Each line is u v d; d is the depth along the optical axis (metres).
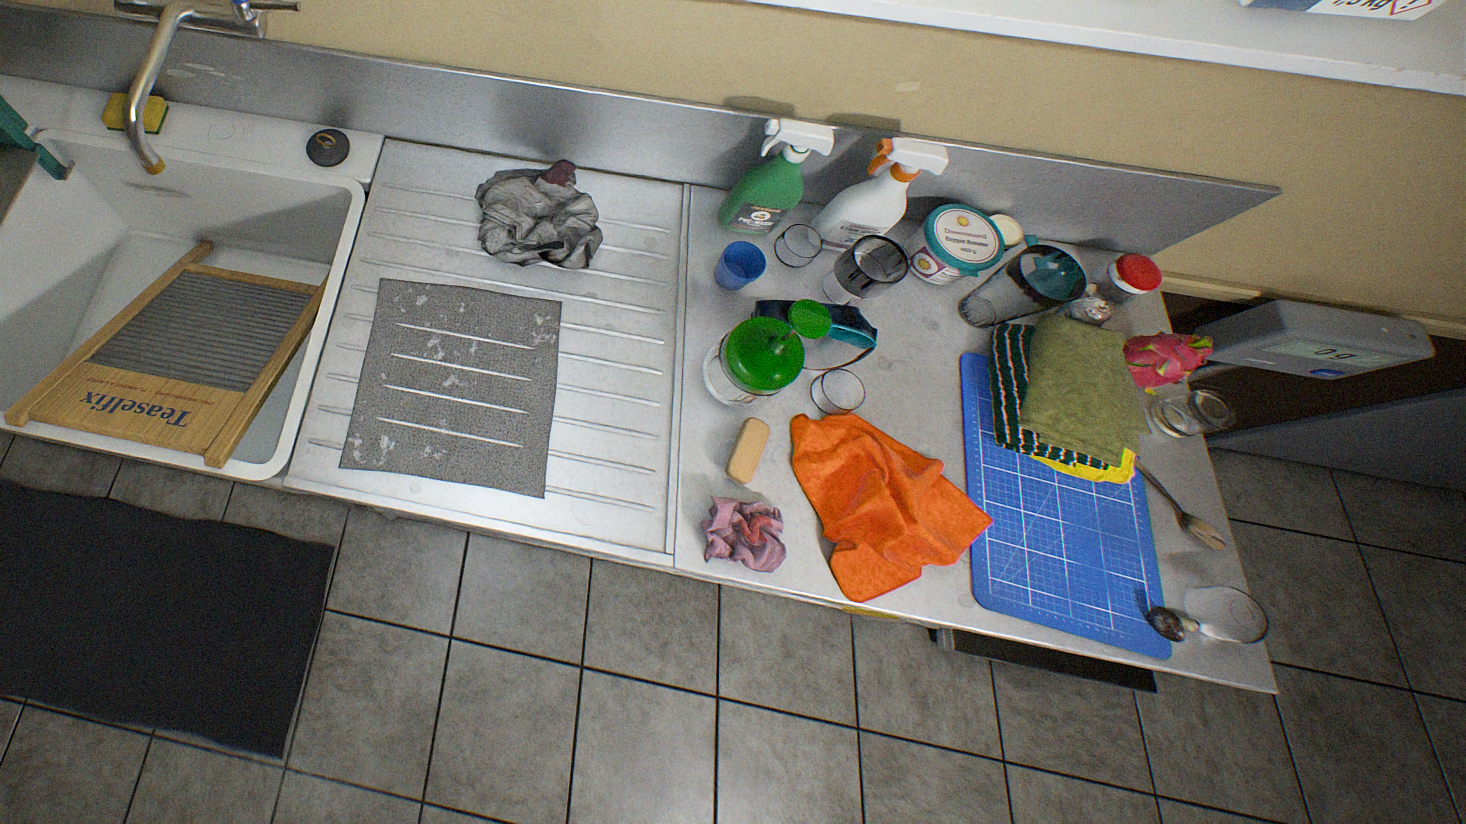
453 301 1.076
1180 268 1.137
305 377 1.020
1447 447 1.547
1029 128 0.923
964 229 1.032
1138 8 0.581
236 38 1.062
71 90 1.270
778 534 0.904
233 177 1.216
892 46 0.845
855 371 1.020
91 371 1.069
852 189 1.010
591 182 1.180
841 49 0.865
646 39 0.913
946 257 1.011
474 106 1.095
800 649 1.612
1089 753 1.518
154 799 1.491
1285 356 1.143
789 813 1.474
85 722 1.555
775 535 0.904
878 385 1.010
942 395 1.003
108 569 1.693
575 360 1.036
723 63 0.925
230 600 1.660
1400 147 0.834
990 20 0.582
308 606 1.651
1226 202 0.960
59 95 1.265
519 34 0.950
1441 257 0.993
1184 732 1.535
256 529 1.729
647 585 1.675
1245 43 0.563
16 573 1.690
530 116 1.090
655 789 1.494
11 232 1.191
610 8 0.877
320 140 1.196
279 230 1.368
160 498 1.773
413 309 1.071
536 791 1.494
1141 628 0.863
